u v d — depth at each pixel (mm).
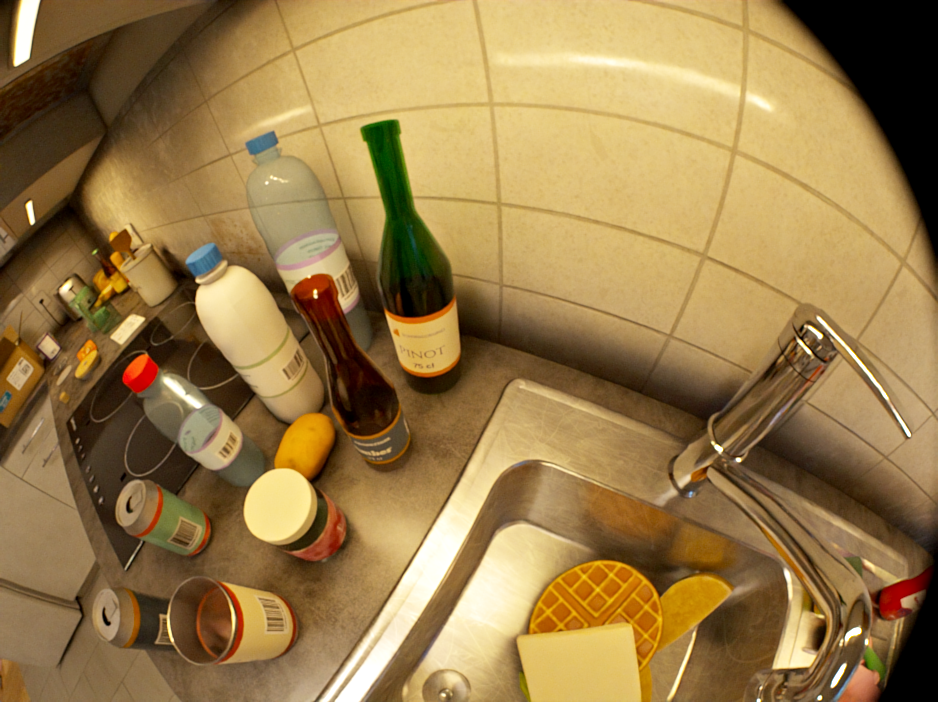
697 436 228
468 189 277
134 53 228
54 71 162
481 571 438
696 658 249
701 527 238
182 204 546
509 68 157
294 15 164
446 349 349
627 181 183
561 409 356
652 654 236
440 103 212
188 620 225
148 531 274
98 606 216
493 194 267
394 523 331
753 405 151
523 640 312
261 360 330
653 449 299
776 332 165
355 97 237
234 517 373
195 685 255
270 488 270
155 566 352
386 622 272
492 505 360
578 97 150
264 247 539
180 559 352
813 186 64
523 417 363
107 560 370
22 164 289
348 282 390
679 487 261
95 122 384
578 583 351
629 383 343
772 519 100
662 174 158
